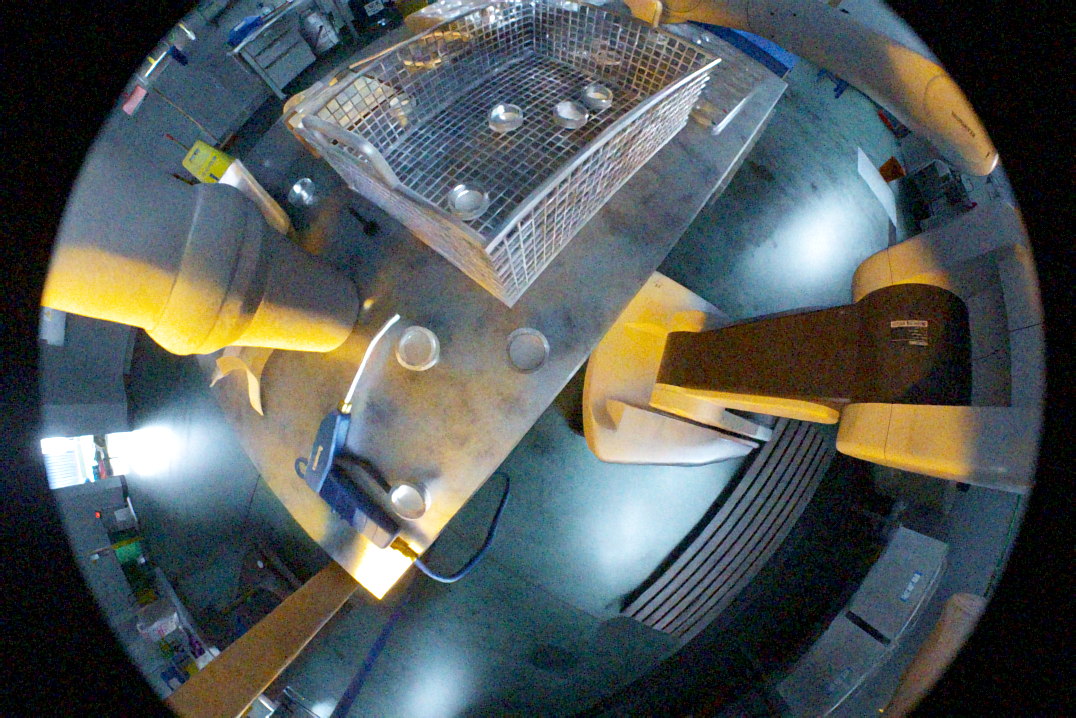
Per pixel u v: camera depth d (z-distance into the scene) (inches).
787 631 41.07
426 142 10.30
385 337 10.17
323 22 31.50
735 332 14.99
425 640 41.58
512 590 42.25
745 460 43.10
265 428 10.02
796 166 45.60
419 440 10.04
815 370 8.93
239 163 9.02
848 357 7.32
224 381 10.10
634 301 29.67
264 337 6.14
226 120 38.51
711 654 41.22
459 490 9.98
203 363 8.80
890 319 5.11
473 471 10.01
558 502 42.90
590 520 42.78
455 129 10.39
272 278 5.42
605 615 42.01
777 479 41.18
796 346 10.26
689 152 10.52
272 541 42.13
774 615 41.49
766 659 40.66
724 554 41.05
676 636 40.01
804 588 41.69
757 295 44.16
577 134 10.52
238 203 3.62
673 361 20.43
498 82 10.55
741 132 10.63
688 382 18.65
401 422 10.06
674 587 40.49
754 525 40.87
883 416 5.00
